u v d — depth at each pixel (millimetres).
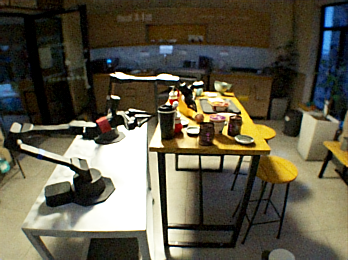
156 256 1421
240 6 3466
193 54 3983
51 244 1458
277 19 3485
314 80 3178
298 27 3285
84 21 2465
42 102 3056
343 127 2267
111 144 1280
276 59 3648
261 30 3419
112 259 1080
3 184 2128
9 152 2423
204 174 2381
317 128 2293
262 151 1007
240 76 3528
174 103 1136
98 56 4153
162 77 1112
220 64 3855
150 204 1673
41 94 2993
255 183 2191
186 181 2270
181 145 1062
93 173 862
